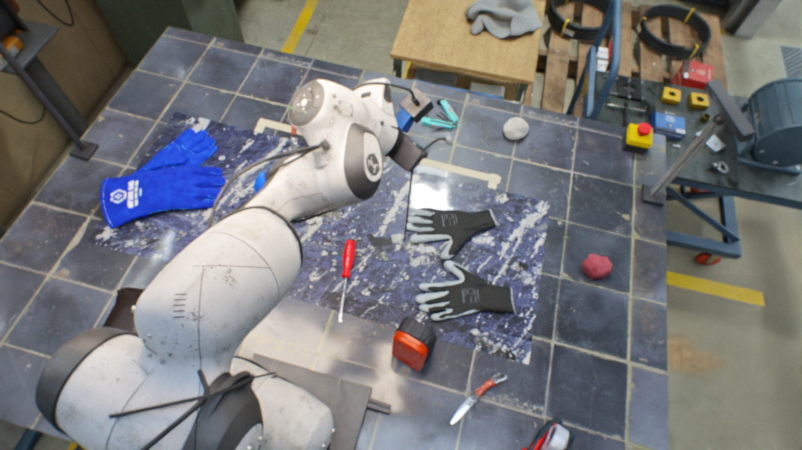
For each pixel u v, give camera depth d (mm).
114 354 463
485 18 1827
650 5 3318
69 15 2414
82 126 2172
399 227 1379
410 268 1316
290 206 731
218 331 447
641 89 2050
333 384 1134
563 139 1562
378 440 1102
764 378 2077
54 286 1262
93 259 1303
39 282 1267
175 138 1515
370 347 1207
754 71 3020
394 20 3166
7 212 2319
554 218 1411
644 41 2862
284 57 1711
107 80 2754
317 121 666
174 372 448
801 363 2114
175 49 1714
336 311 1251
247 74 1664
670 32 2954
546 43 3097
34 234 1335
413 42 1807
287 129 1548
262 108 1589
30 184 2409
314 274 1299
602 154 1535
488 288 1272
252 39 3035
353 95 717
